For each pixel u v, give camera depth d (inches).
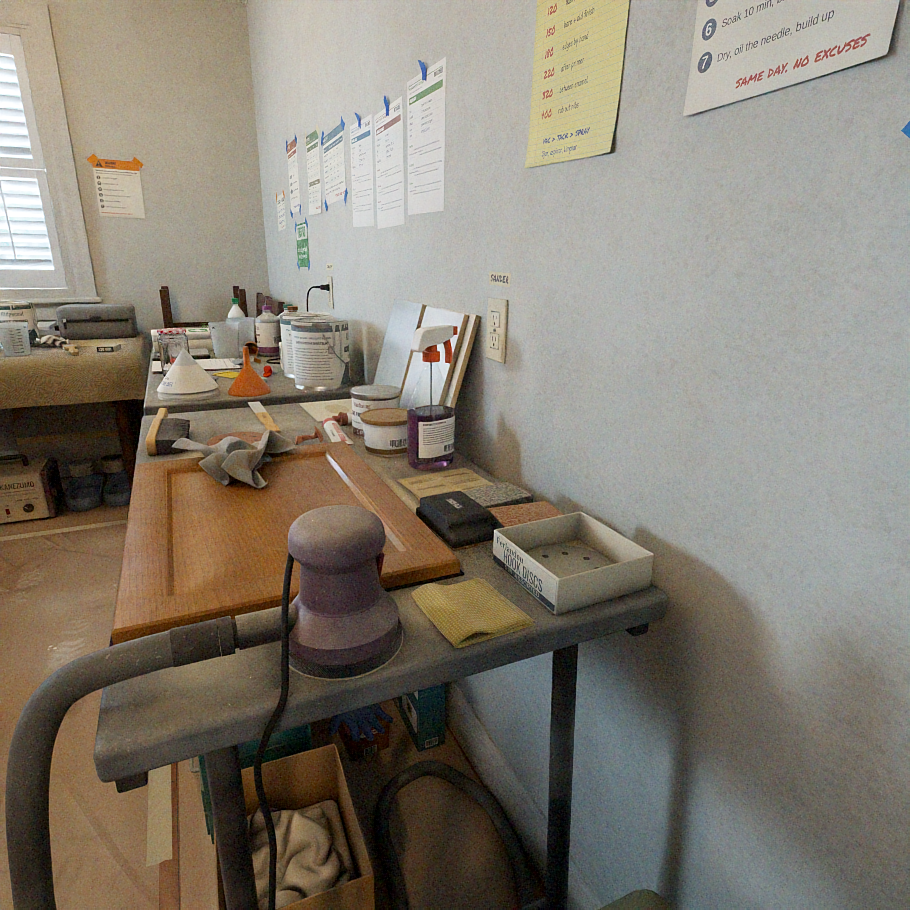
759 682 26.21
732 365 25.48
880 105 19.14
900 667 20.70
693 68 25.31
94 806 52.39
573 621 25.69
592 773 39.34
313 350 67.39
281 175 111.27
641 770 34.57
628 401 31.74
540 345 38.78
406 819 51.58
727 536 26.83
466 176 45.19
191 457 45.60
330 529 21.54
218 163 129.75
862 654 21.86
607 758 37.56
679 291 27.64
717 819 29.53
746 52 23.08
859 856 22.93
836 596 22.50
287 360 75.56
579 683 39.45
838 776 23.32
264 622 21.97
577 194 33.50
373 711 59.11
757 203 23.50
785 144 22.17
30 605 82.13
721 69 24.12
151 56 119.52
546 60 34.50
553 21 33.47
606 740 37.42
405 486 40.10
